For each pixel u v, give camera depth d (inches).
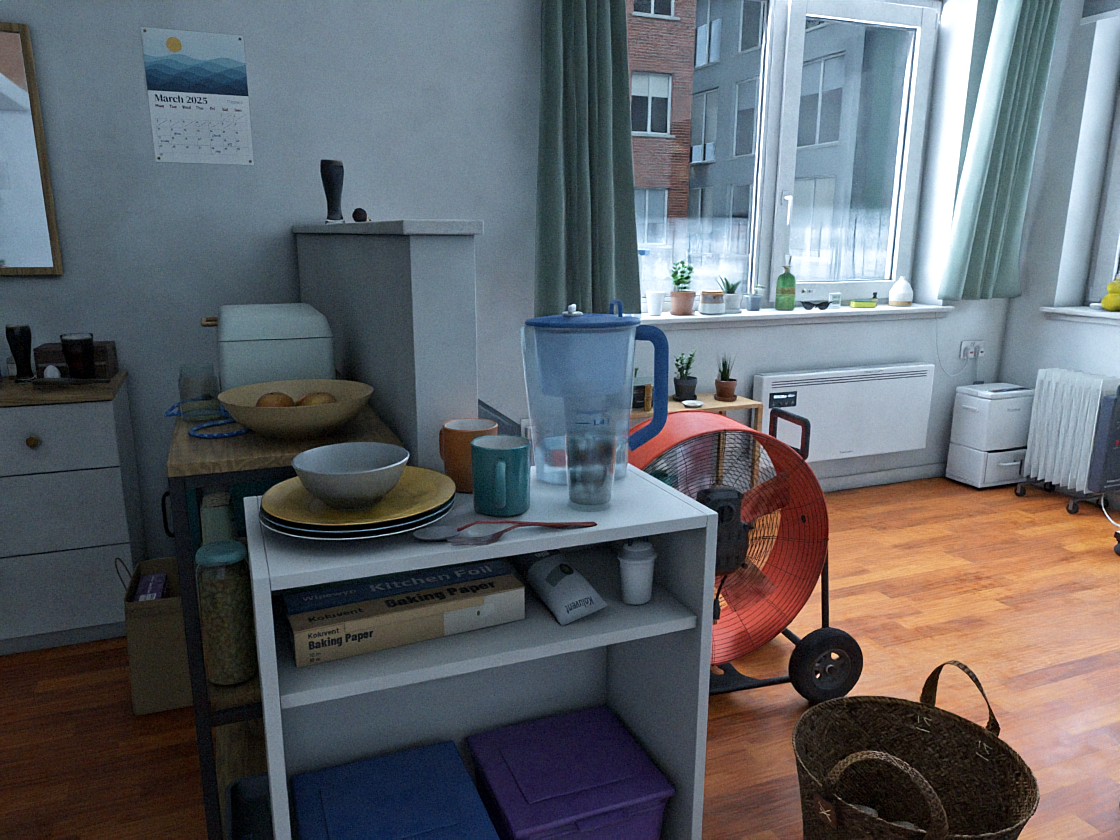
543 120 119.28
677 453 78.80
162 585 89.32
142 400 110.77
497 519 43.10
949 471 165.24
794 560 91.22
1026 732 82.52
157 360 110.36
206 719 51.51
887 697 64.86
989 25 149.05
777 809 71.31
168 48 102.99
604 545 55.97
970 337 164.30
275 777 38.08
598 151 121.69
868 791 65.73
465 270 49.30
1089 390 144.62
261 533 41.03
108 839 67.70
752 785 74.38
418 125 116.13
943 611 108.76
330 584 45.17
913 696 88.78
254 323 63.24
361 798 47.76
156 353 110.13
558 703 57.44
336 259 77.46
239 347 62.89
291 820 51.84
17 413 90.76
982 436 157.29
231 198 109.35
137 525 106.57
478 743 53.06
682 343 139.98
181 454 49.56
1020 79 145.54
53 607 96.50
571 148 119.38
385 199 116.68
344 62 110.81
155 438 112.42
